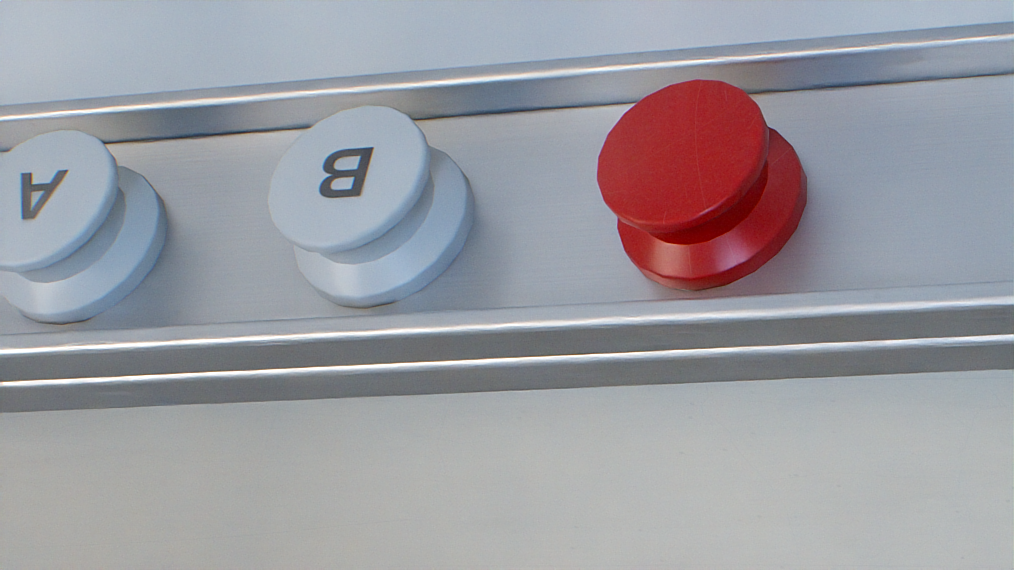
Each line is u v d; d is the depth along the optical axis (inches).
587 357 23.73
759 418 30.92
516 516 33.54
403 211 24.10
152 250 25.61
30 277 25.46
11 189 25.49
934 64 24.02
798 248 23.64
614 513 33.15
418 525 34.07
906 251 23.30
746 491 32.29
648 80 24.74
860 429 30.82
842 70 24.26
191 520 34.77
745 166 23.17
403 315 23.87
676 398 30.80
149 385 25.08
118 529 35.25
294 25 25.00
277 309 24.96
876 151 23.92
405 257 24.47
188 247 25.64
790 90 24.59
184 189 26.02
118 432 33.16
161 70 25.83
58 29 25.52
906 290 22.49
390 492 33.47
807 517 32.60
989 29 23.69
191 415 32.58
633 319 23.16
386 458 32.80
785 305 22.76
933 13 23.68
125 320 25.41
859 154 23.95
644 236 23.79
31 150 25.67
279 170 24.66
